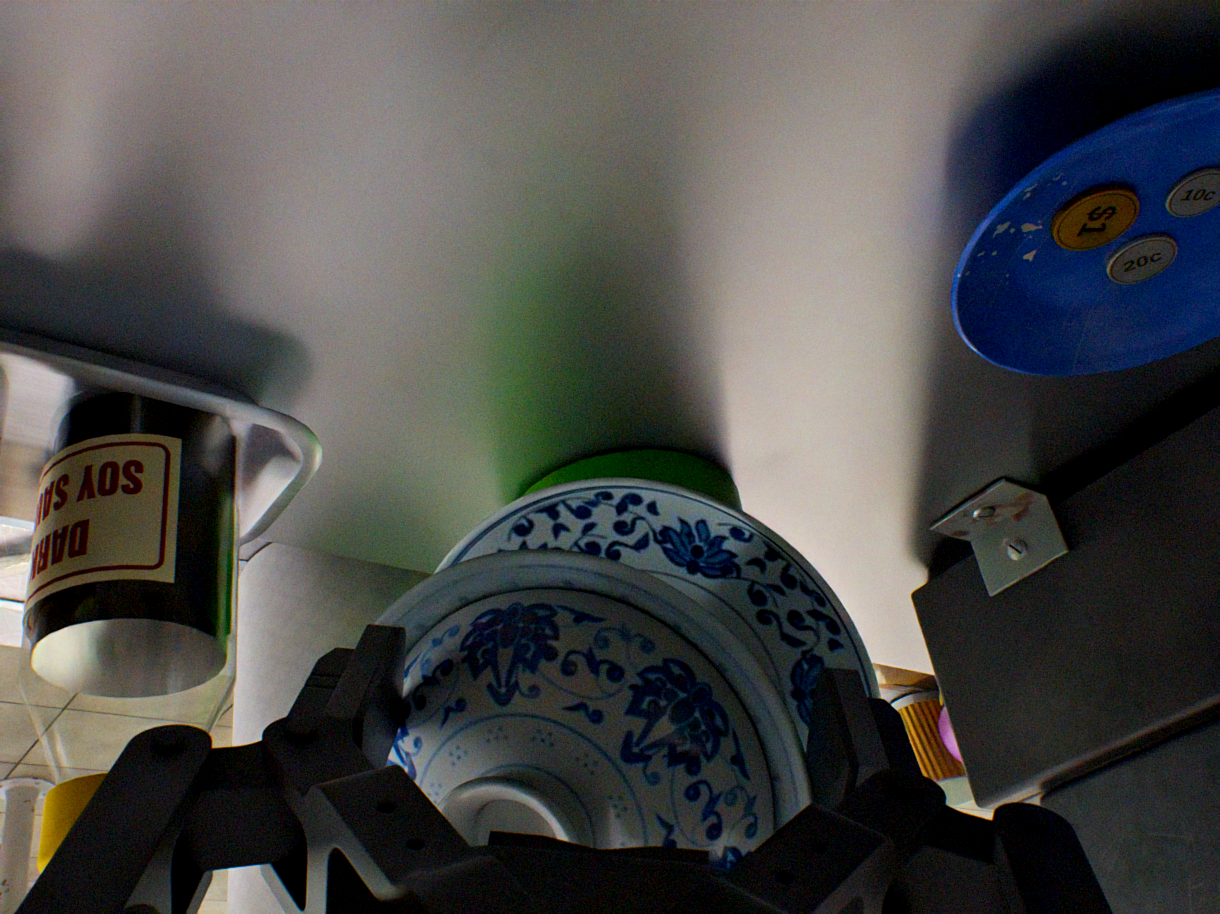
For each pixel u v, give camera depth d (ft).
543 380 1.318
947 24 1.012
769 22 0.983
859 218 1.186
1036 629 1.648
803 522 1.656
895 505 1.656
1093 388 1.494
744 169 1.110
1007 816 0.631
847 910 0.580
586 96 1.016
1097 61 1.069
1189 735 1.495
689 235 1.169
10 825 9.065
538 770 0.744
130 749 0.612
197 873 0.627
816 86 1.044
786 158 1.107
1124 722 1.520
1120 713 1.527
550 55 0.977
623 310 1.244
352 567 1.798
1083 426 1.562
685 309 1.257
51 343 1.128
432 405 1.324
